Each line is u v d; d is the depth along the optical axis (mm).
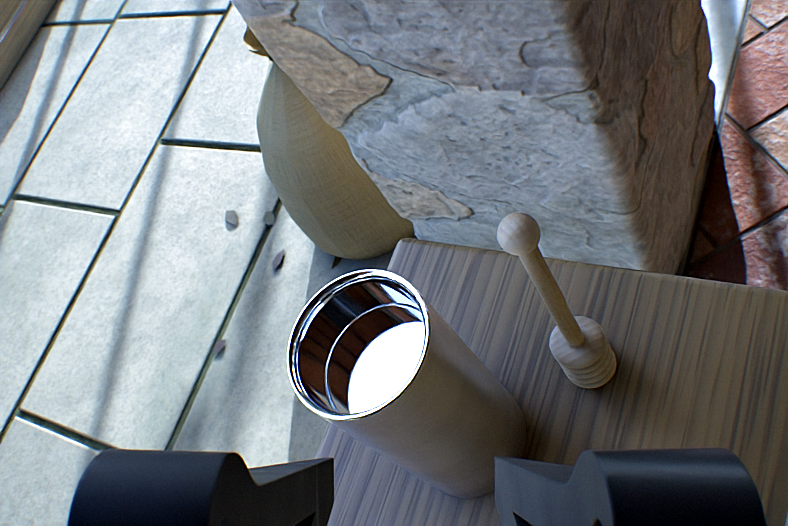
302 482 147
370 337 251
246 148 1641
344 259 1373
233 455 110
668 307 298
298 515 144
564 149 761
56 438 1470
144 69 1949
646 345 295
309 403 225
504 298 331
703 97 1093
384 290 244
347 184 1170
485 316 331
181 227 1602
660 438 277
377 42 714
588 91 679
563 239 946
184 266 1542
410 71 746
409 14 666
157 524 100
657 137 867
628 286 309
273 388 1306
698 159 1108
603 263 962
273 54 796
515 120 746
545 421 298
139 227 1661
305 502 149
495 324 327
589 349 276
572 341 273
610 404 290
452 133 808
